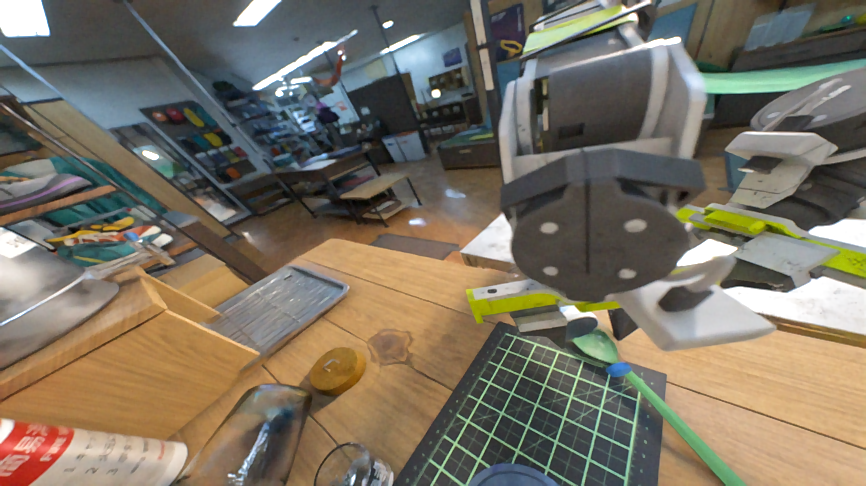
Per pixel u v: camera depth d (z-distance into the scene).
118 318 0.277
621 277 0.108
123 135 2.941
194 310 0.501
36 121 2.085
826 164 0.194
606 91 0.117
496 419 0.259
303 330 0.447
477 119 5.580
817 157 0.164
